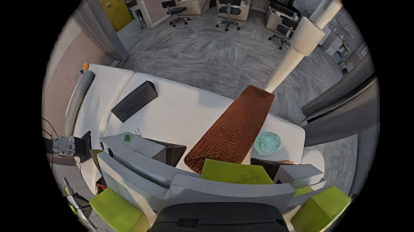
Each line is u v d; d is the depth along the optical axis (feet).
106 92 0.981
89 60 2.147
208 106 0.859
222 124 0.451
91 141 0.741
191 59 3.717
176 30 4.721
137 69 3.752
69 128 0.638
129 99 0.751
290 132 0.759
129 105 0.776
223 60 3.652
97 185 0.407
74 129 0.787
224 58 3.691
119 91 0.997
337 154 2.076
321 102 1.548
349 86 0.624
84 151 0.618
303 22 0.184
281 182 0.166
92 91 1.034
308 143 1.627
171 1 3.065
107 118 0.888
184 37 4.345
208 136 0.416
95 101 0.949
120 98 0.927
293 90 3.198
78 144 0.542
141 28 5.587
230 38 4.203
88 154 0.641
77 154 0.470
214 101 0.873
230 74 3.416
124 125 0.818
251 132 0.411
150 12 4.073
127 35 5.616
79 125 0.817
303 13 3.868
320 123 1.453
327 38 3.846
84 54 1.685
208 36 4.285
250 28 4.697
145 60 3.915
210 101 0.873
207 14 5.554
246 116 0.469
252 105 0.510
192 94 0.900
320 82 3.403
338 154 2.058
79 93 0.848
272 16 3.642
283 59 0.421
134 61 3.992
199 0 4.366
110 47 2.514
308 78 3.442
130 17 7.137
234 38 4.208
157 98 0.900
